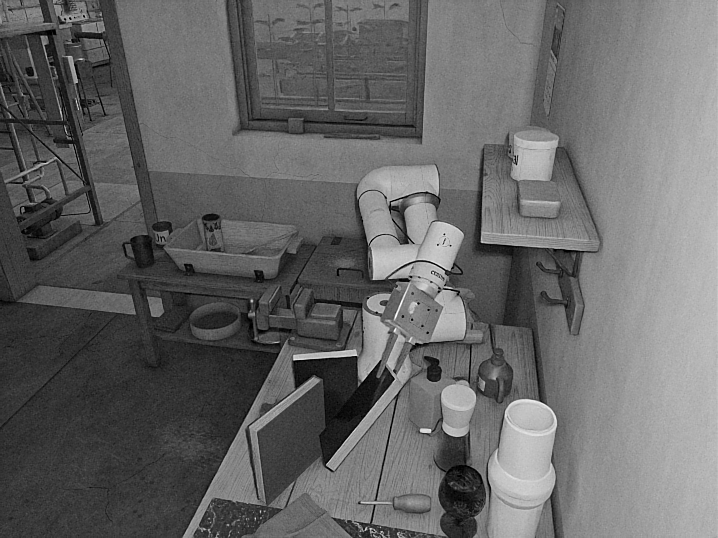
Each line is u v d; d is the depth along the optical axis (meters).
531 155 1.163
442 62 2.358
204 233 2.740
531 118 2.364
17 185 5.303
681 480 0.555
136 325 3.270
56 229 4.196
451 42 2.315
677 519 0.556
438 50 2.339
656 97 0.737
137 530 2.099
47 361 2.985
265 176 2.767
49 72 4.006
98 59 10.952
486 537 1.108
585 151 1.171
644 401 0.681
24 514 2.165
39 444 2.476
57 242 4.136
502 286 2.797
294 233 2.652
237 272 2.590
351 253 2.666
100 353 3.042
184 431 2.534
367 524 1.134
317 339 1.658
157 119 2.736
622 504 0.729
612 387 0.822
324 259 2.616
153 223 3.020
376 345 1.440
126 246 4.159
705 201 0.557
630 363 0.748
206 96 2.632
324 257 2.634
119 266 3.891
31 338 3.167
